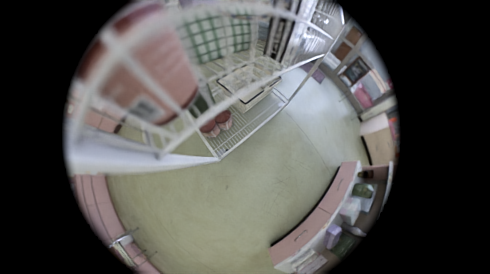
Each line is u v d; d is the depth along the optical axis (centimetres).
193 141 72.0
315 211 39.2
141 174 64.6
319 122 70.2
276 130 70.7
